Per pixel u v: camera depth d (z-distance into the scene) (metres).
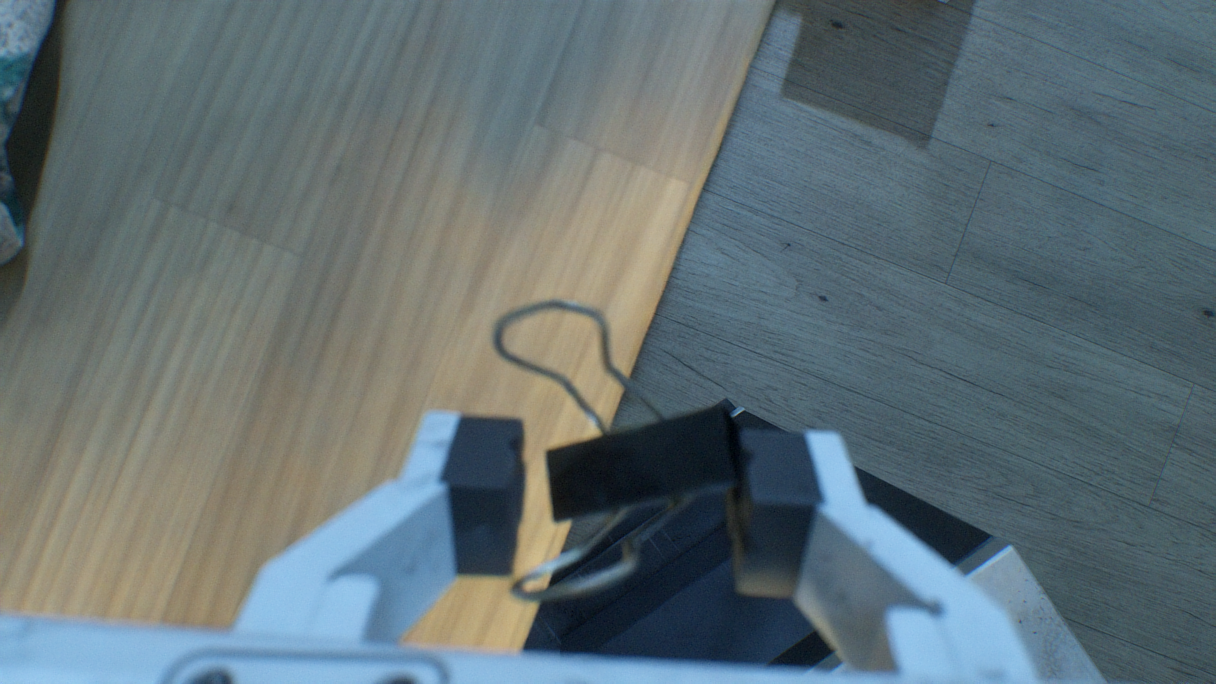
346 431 0.193
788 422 1.107
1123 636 1.094
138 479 0.194
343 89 0.195
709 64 0.195
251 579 0.193
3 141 0.177
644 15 0.195
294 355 0.194
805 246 1.113
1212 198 1.107
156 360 0.194
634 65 0.195
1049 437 1.102
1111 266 1.107
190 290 0.195
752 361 1.109
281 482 0.193
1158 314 1.104
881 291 1.110
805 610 0.106
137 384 0.194
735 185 1.116
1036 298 1.107
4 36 0.176
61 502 0.194
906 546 0.092
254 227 0.195
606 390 0.193
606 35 0.195
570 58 0.195
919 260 1.110
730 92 0.195
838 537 0.096
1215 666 1.091
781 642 0.783
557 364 0.193
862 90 1.117
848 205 1.113
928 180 1.113
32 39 0.180
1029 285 1.108
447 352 0.194
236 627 0.080
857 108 1.116
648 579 0.882
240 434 0.194
